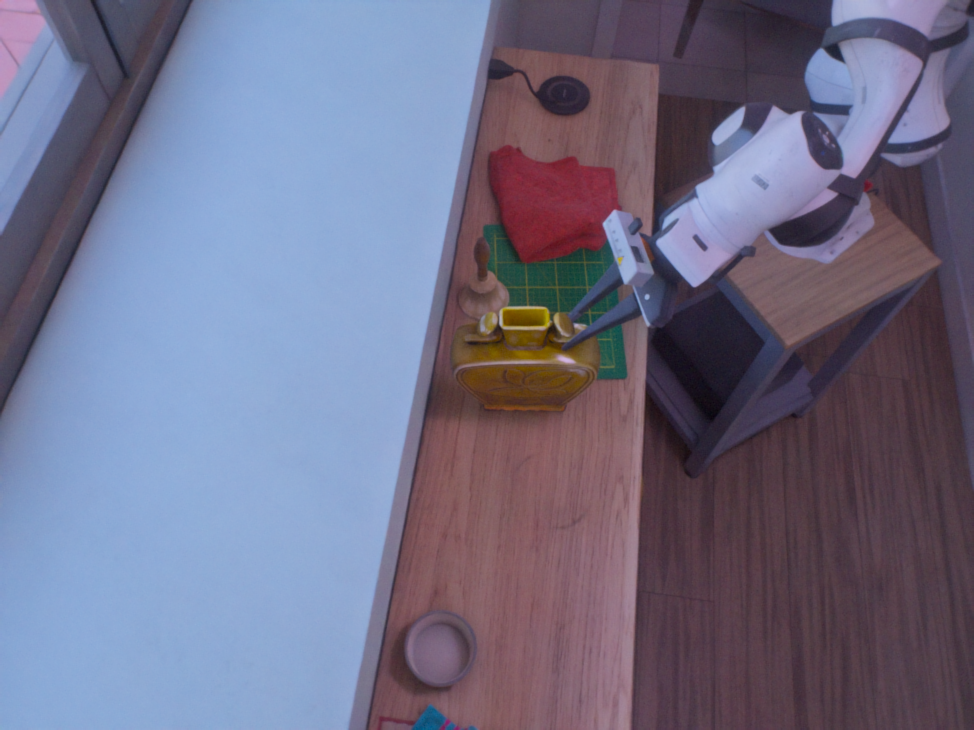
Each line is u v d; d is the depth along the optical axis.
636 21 2.963
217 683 0.755
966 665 1.910
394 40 1.175
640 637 1.924
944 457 2.162
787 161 0.817
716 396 1.958
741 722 1.840
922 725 1.845
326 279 0.974
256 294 0.962
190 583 0.799
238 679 0.757
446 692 1.056
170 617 0.783
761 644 1.922
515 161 1.447
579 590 1.123
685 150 2.666
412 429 0.931
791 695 1.869
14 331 0.894
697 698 1.862
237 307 0.952
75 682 0.753
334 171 1.055
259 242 0.998
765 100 2.784
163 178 1.043
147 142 1.072
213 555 0.812
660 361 2.113
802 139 0.811
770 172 0.826
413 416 0.923
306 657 0.768
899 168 2.648
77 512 0.830
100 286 0.962
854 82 0.978
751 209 0.848
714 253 0.875
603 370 1.286
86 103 0.997
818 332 1.545
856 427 2.199
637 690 1.867
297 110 1.105
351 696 0.752
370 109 1.109
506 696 1.055
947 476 2.136
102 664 0.761
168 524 0.826
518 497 1.185
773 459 2.149
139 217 1.012
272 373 0.912
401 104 1.115
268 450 0.867
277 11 1.200
